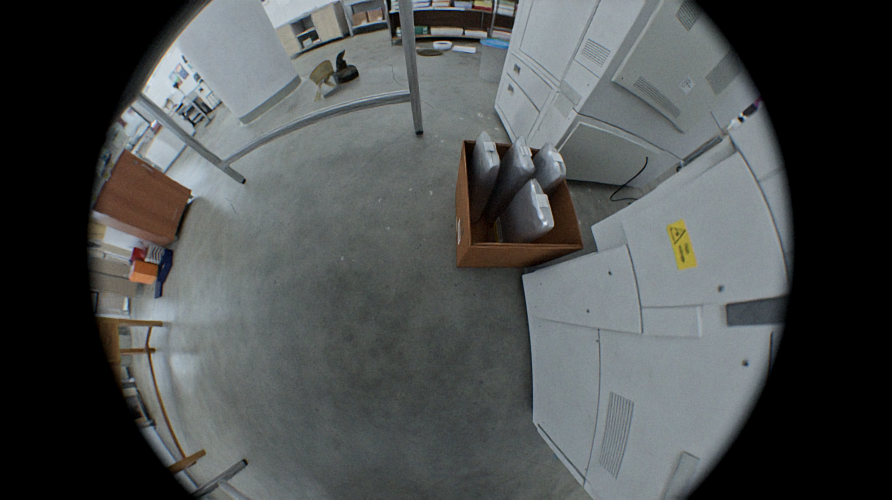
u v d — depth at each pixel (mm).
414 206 608
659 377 82
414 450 347
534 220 294
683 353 63
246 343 421
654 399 75
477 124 762
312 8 1190
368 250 557
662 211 98
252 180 681
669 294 90
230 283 495
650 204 120
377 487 267
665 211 95
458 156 686
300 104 927
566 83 287
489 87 917
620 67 146
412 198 619
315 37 1881
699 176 54
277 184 658
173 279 451
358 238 570
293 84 1036
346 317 488
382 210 603
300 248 556
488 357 458
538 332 402
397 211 602
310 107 888
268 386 376
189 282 466
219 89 486
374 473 296
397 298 512
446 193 626
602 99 240
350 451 326
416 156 684
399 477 297
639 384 105
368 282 525
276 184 658
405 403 408
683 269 76
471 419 391
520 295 516
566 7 142
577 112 303
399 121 767
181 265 494
